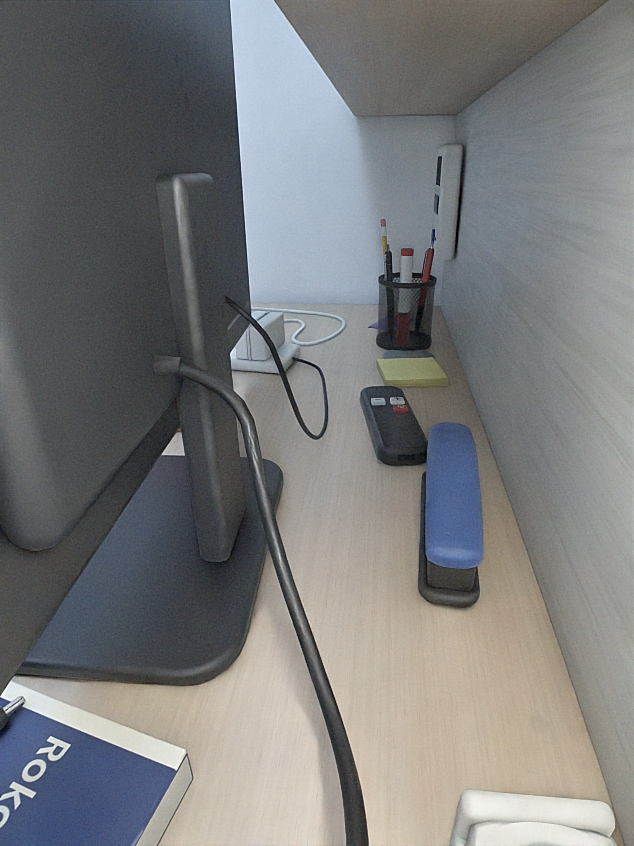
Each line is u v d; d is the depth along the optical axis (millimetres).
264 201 945
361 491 423
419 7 266
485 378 527
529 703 253
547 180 341
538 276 356
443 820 207
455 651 282
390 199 918
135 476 266
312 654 208
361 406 563
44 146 145
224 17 333
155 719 248
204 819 208
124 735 219
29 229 140
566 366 296
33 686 264
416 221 929
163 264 240
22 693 237
